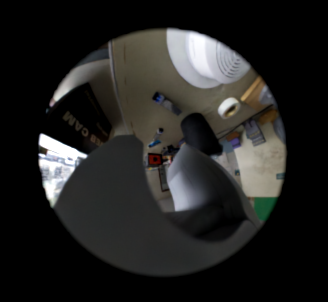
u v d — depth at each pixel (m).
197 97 0.072
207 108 0.093
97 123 0.109
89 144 0.088
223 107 0.074
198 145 0.094
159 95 0.064
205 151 0.084
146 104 0.081
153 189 2.594
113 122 0.182
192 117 0.107
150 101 0.077
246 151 0.177
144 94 0.063
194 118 0.104
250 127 0.094
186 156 0.061
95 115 0.094
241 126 0.145
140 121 0.115
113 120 0.174
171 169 0.090
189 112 0.108
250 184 0.131
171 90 0.063
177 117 0.121
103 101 0.095
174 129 0.165
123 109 0.077
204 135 0.089
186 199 0.053
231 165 1.028
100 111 0.109
